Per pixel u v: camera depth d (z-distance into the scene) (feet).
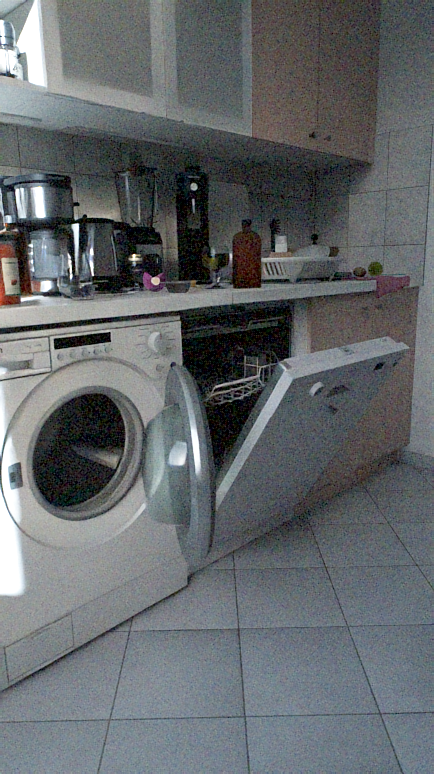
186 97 5.659
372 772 3.545
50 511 4.308
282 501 6.343
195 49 5.653
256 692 4.223
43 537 4.292
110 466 5.441
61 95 4.704
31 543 4.183
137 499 4.930
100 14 4.854
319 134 7.311
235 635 4.871
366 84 7.926
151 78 5.325
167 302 4.719
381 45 8.001
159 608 5.277
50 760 3.681
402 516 7.052
